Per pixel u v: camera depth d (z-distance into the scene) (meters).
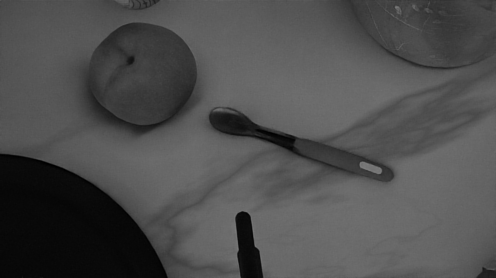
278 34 0.761
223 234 0.706
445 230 0.705
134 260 0.693
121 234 0.695
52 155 0.727
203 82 0.747
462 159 0.724
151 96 0.673
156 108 0.681
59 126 0.735
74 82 0.748
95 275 0.691
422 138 0.730
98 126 0.735
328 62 0.752
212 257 0.700
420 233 0.705
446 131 0.732
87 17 0.767
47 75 0.750
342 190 0.716
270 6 0.769
